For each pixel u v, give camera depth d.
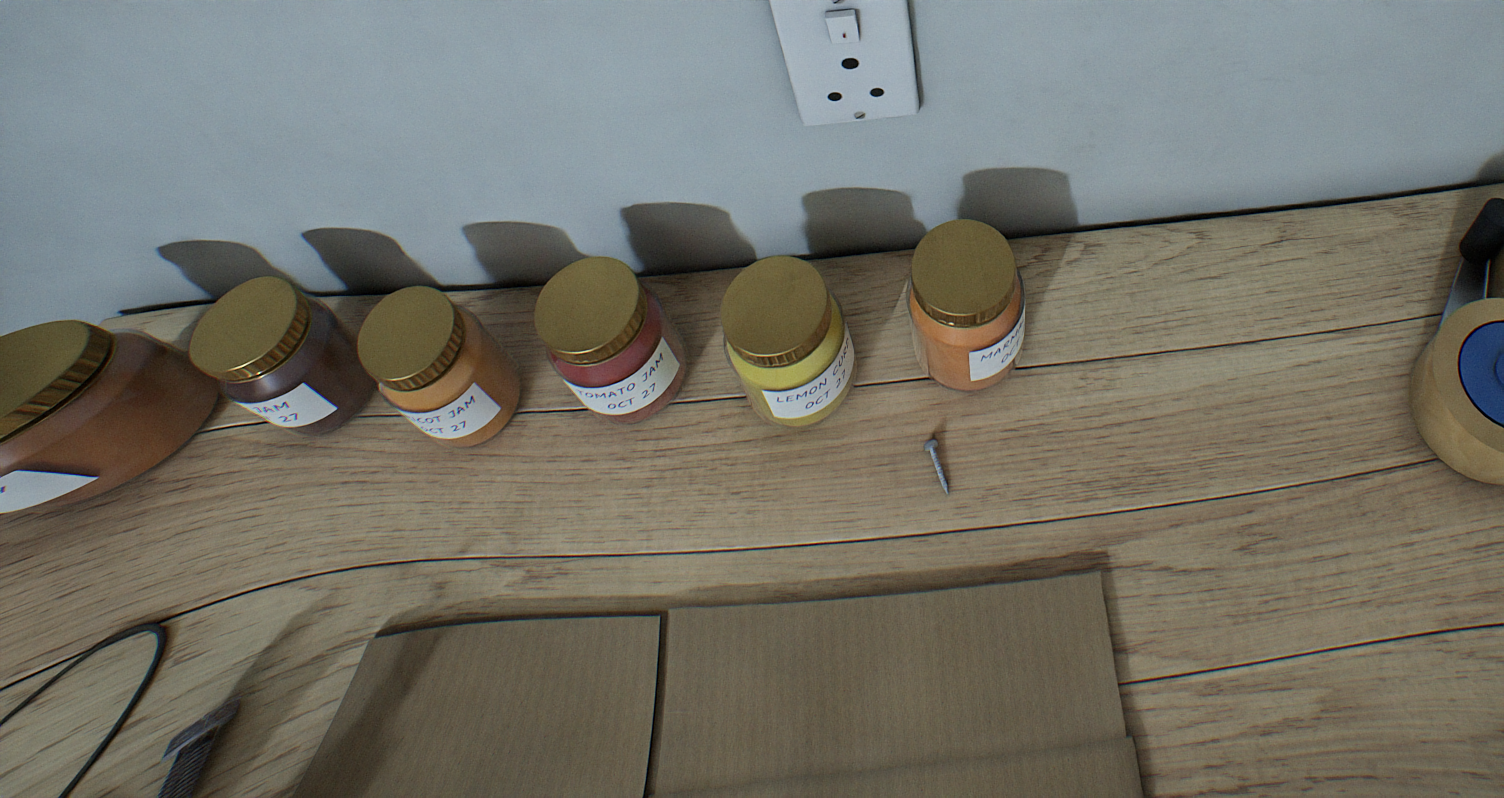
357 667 0.507
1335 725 0.473
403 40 0.505
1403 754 0.466
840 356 0.576
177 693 0.521
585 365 0.551
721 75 0.549
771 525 0.565
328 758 0.486
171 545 0.566
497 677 0.497
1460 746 0.469
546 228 0.645
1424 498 0.553
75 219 0.594
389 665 0.505
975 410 0.611
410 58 0.515
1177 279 0.670
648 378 0.580
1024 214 0.689
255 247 0.638
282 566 0.550
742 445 0.600
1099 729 0.472
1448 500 0.551
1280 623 0.510
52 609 0.558
